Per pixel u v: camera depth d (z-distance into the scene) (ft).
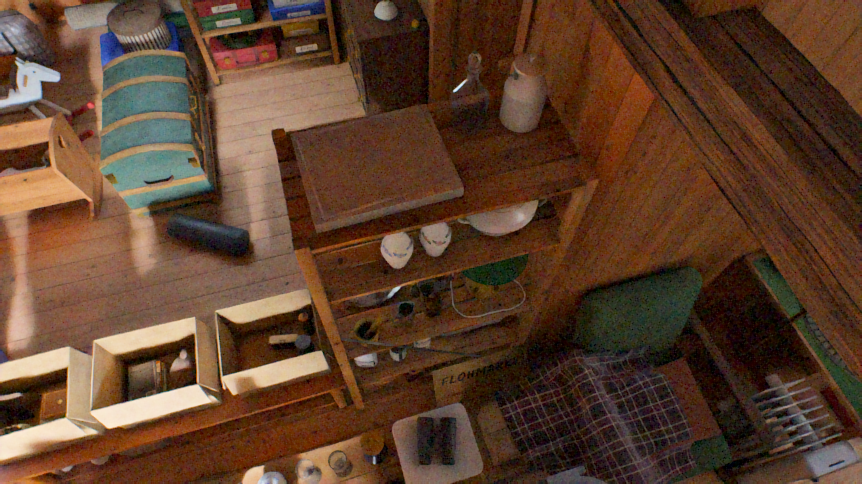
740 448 8.456
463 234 5.959
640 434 7.521
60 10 13.949
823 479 8.724
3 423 7.356
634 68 4.116
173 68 10.943
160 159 9.835
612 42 4.579
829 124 3.106
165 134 9.917
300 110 12.732
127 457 8.309
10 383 7.333
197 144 10.492
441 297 7.165
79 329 9.722
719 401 9.352
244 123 12.467
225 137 12.225
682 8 3.643
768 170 3.119
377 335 7.101
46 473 7.851
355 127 5.165
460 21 10.004
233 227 10.432
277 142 5.204
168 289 10.189
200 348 7.175
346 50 12.984
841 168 2.927
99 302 10.011
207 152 11.249
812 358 7.368
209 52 13.228
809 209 2.907
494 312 7.349
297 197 4.911
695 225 6.647
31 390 7.664
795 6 3.792
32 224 10.866
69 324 9.768
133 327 9.771
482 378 8.853
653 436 7.477
